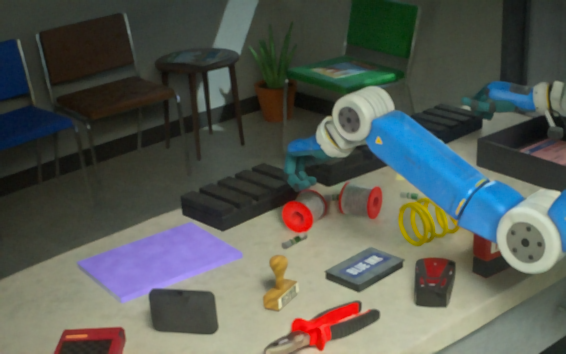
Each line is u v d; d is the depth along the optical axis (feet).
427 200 5.044
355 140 4.386
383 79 14.387
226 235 5.275
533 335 5.172
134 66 14.954
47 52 13.858
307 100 17.702
